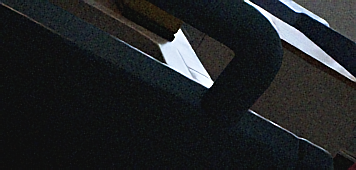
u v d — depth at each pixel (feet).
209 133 0.817
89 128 0.846
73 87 0.795
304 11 12.132
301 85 7.787
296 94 7.811
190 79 0.820
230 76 0.766
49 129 0.858
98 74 0.774
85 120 0.837
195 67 2.291
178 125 0.815
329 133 8.024
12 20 0.737
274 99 7.789
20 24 0.740
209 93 0.802
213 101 0.794
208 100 0.801
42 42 0.752
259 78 0.748
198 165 0.867
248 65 0.738
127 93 0.789
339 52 10.999
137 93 0.787
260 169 0.850
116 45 0.786
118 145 0.861
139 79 0.779
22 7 0.744
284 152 0.837
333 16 16.446
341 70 8.240
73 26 0.768
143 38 2.298
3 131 0.874
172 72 0.810
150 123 0.819
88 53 0.760
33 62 0.776
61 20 0.763
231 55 7.554
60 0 2.227
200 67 2.338
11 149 0.897
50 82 0.794
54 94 0.812
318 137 8.018
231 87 0.770
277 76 7.710
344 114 7.979
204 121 0.805
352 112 7.986
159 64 0.806
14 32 0.748
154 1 0.696
